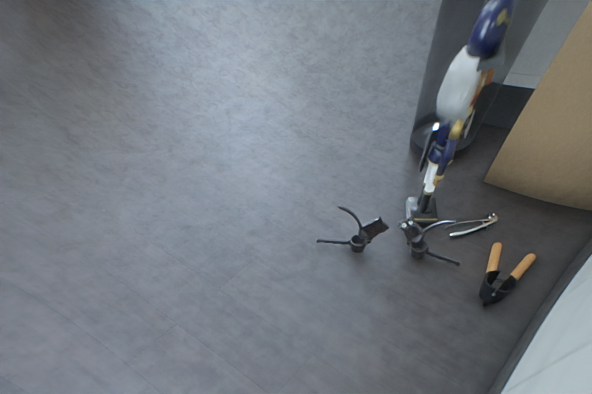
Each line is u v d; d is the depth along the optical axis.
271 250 0.934
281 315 0.827
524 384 0.555
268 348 0.780
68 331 0.796
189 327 0.807
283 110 1.256
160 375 0.744
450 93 0.728
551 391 0.439
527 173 1.001
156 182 1.058
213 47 1.375
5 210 0.957
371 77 1.342
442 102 0.742
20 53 1.218
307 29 1.449
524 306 0.844
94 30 1.318
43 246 0.914
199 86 1.284
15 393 0.725
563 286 0.777
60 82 1.199
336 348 0.782
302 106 1.269
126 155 1.103
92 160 1.078
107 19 1.348
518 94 1.130
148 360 0.762
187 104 1.239
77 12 1.334
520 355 0.686
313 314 0.830
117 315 0.821
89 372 0.747
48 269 0.880
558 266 0.905
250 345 0.784
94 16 1.342
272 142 1.173
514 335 0.803
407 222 0.854
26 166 1.035
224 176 1.084
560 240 0.948
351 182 1.079
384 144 1.173
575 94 0.889
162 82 1.272
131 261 0.905
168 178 1.069
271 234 0.964
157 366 0.755
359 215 1.006
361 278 0.888
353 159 1.135
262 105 1.264
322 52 1.401
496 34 0.686
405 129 1.209
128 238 0.944
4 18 1.261
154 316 0.821
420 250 0.929
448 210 1.016
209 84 1.294
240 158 1.129
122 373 0.746
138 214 0.990
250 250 0.933
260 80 1.324
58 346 0.777
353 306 0.843
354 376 0.746
